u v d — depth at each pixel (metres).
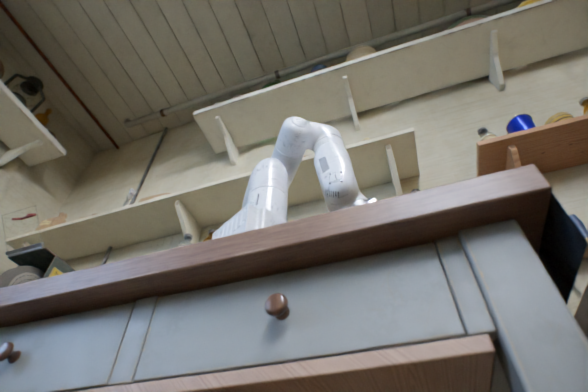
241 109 1.817
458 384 0.420
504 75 1.694
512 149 1.138
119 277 0.545
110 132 2.520
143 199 1.649
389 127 1.705
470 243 0.438
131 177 2.199
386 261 0.471
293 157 0.932
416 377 0.404
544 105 1.469
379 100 1.783
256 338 0.455
